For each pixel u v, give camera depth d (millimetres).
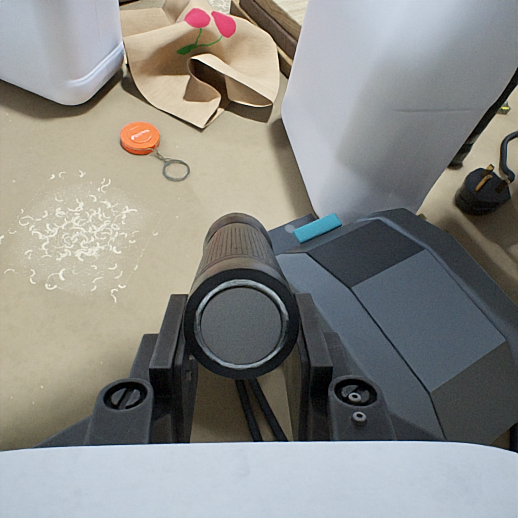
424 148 379
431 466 65
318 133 426
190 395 127
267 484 62
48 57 443
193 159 496
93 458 66
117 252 422
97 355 370
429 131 362
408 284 317
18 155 464
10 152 464
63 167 464
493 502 60
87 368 364
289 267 328
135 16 558
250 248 138
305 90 445
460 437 286
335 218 390
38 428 336
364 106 346
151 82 529
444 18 284
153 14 566
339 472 64
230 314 113
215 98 532
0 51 459
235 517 57
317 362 107
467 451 68
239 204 473
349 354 285
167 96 536
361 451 67
